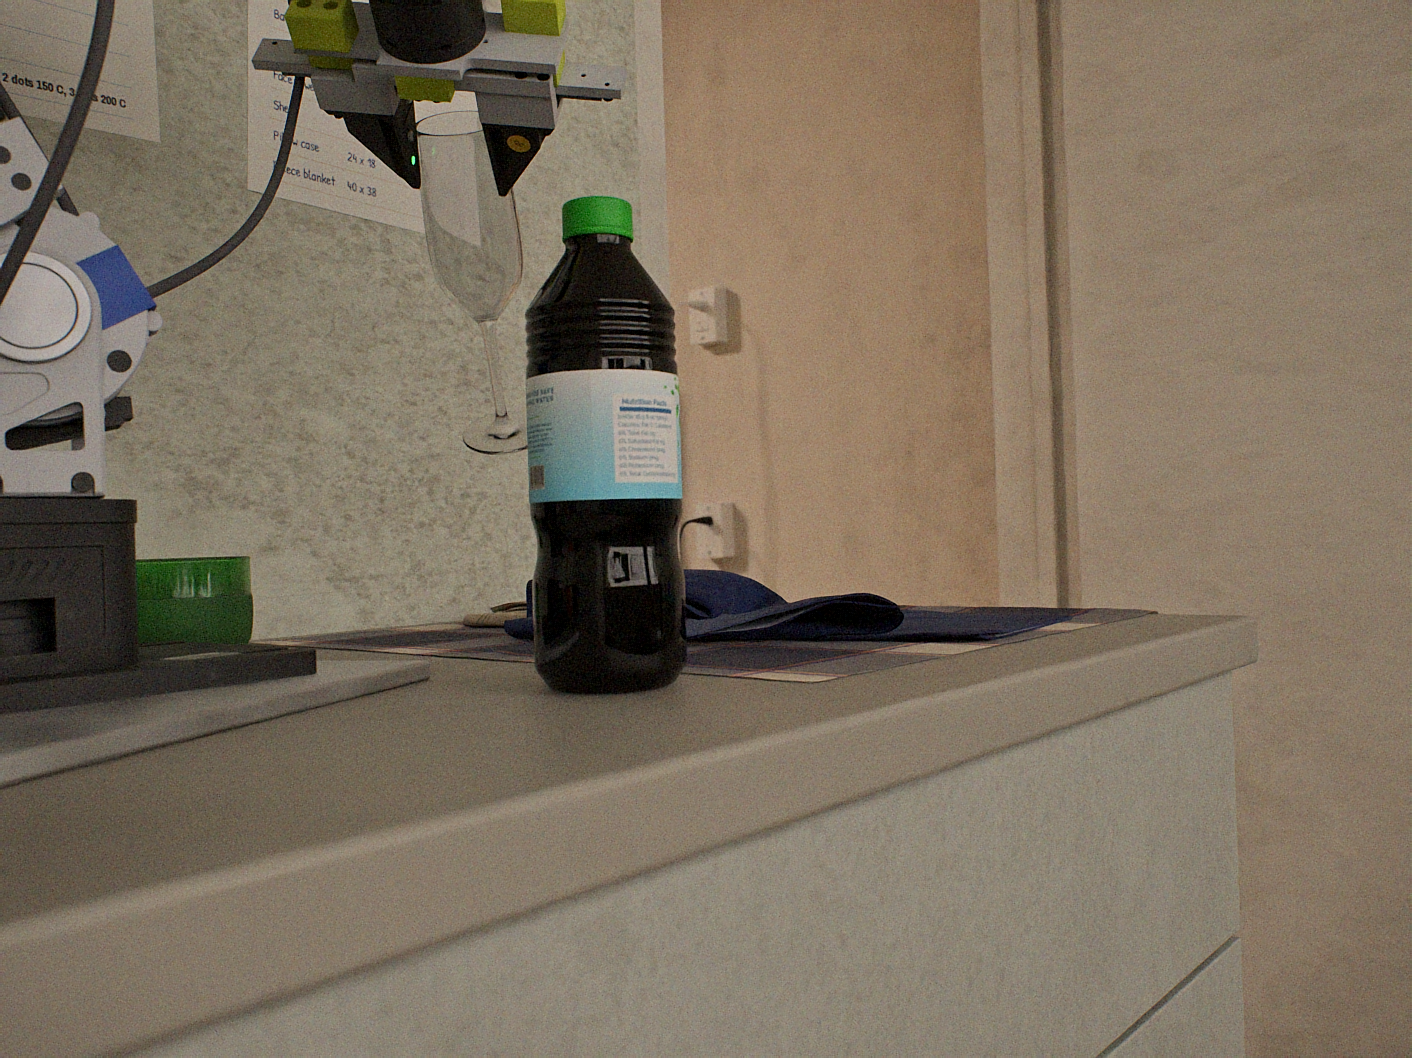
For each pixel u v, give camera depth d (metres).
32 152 0.444
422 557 0.944
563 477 0.472
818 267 2.459
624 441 0.470
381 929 0.261
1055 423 1.949
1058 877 0.552
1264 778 1.724
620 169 1.128
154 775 0.337
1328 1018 1.679
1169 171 1.791
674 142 2.710
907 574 2.334
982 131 2.215
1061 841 0.556
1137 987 0.621
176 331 0.798
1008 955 0.512
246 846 0.253
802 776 0.381
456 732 0.395
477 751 0.358
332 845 0.254
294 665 0.500
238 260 0.833
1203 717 0.711
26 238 0.415
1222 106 1.745
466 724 0.412
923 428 2.306
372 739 0.387
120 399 0.486
